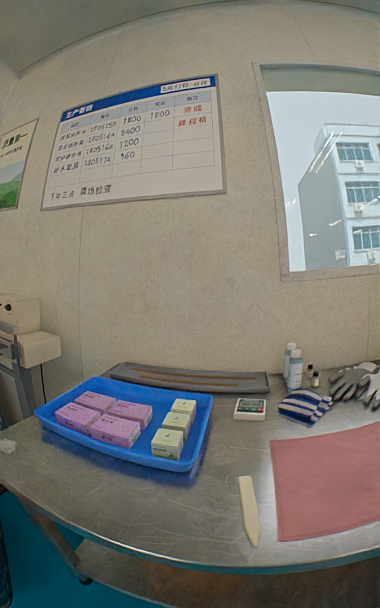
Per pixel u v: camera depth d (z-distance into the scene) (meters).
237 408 0.443
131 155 0.946
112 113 1.027
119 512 0.139
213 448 0.321
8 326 0.547
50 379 0.827
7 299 0.700
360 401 0.380
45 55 1.285
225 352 0.721
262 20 0.997
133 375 0.665
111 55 1.164
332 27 0.902
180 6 1.065
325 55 0.870
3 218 1.079
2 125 1.307
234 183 0.834
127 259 0.861
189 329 0.762
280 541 0.076
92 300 0.858
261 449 0.302
